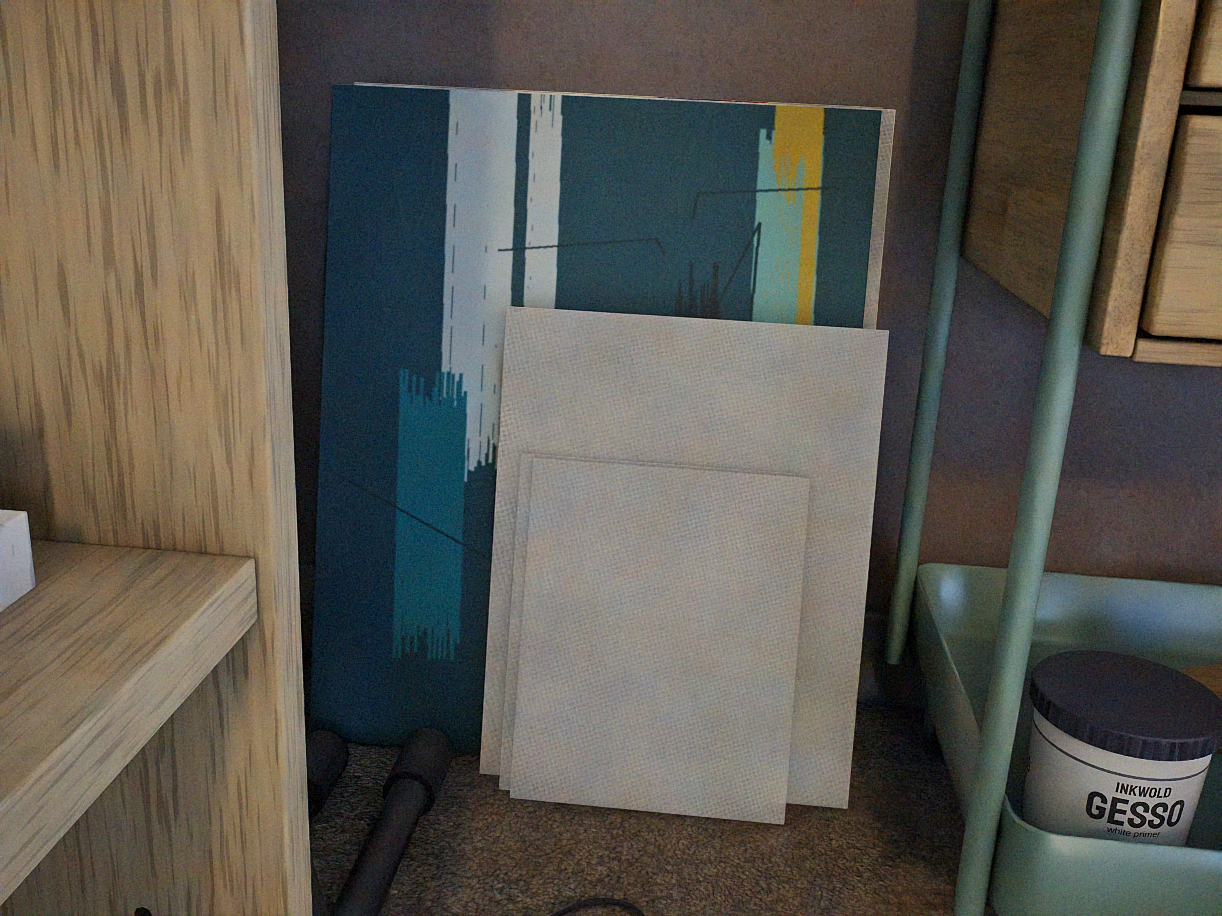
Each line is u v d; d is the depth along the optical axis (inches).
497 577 34.20
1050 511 21.99
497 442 34.65
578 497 33.40
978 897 24.62
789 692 33.02
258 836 11.46
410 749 32.67
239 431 10.18
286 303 10.35
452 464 34.84
